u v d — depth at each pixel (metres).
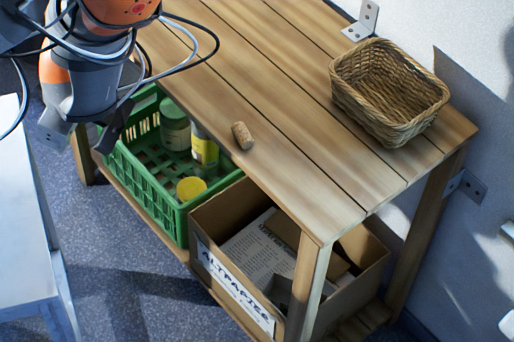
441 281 1.852
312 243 1.322
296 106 1.451
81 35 1.197
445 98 1.366
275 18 1.578
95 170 2.334
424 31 1.445
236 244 2.019
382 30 1.542
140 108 2.173
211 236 2.032
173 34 1.543
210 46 1.527
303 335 1.596
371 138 1.416
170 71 1.399
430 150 1.407
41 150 2.367
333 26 1.572
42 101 2.475
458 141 1.421
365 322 1.991
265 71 1.496
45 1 1.112
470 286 1.765
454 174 1.544
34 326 2.045
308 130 1.421
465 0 1.317
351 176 1.368
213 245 1.840
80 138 2.130
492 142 1.457
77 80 1.322
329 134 1.417
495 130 1.433
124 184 2.170
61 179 2.311
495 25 1.292
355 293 1.871
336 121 1.435
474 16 1.321
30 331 2.036
